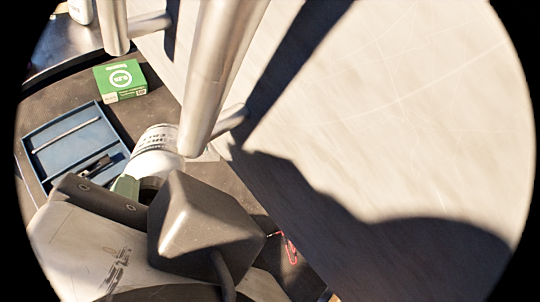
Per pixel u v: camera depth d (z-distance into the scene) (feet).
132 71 1.847
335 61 0.239
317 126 0.305
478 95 0.165
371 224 0.334
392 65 0.202
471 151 0.190
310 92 0.283
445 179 0.221
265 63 0.309
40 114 1.526
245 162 0.508
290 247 2.016
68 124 1.597
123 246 0.191
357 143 0.276
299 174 0.392
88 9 1.822
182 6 0.364
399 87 0.208
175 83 0.541
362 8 0.192
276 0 0.245
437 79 0.181
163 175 0.568
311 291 1.937
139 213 0.270
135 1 0.467
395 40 0.188
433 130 0.206
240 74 0.357
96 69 1.715
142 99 1.948
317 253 0.505
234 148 0.508
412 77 0.195
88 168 1.517
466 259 0.246
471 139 0.185
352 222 0.362
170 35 0.440
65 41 1.807
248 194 2.038
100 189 0.260
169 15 0.398
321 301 3.795
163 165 0.586
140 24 0.366
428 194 0.243
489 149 0.177
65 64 1.777
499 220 0.197
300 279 1.940
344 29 0.214
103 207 0.230
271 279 0.311
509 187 0.177
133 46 2.347
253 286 0.264
